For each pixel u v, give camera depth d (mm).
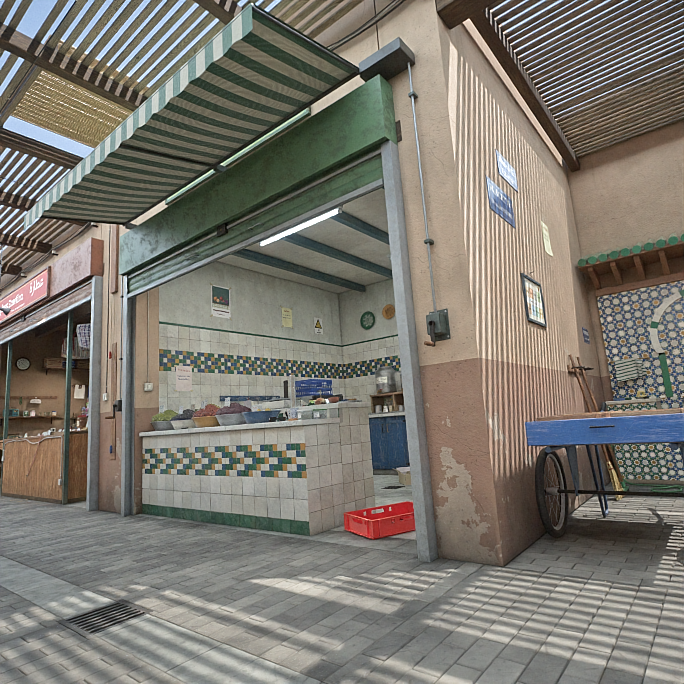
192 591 2309
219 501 3954
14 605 2274
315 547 2985
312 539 3190
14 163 4840
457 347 2628
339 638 1699
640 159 5117
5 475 7276
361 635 1714
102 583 2540
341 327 7985
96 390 5380
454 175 2741
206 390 5694
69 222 5942
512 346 3012
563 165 5505
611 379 5049
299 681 1438
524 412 2986
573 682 1320
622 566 2232
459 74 3080
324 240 5708
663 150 4986
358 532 3236
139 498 4750
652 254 4664
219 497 3959
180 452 4386
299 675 1472
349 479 3716
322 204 3309
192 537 3509
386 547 2863
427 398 2718
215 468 4029
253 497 3689
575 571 2213
